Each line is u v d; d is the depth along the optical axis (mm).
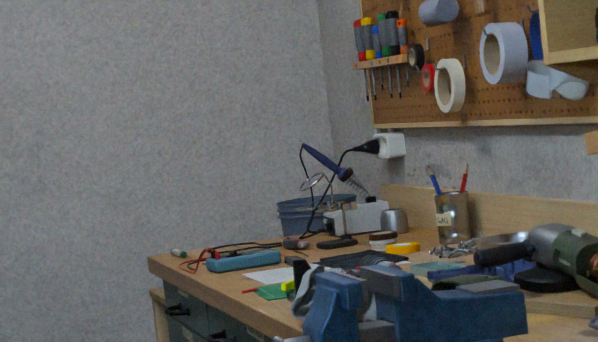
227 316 2714
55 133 3780
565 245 2102
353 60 3722
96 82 3807
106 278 3831
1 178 3744
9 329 3761
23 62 3751
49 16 3767
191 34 3877
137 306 3857
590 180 2503
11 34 3740
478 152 2980
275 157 3955
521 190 2793
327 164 3334
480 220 2955
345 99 3831
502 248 2156
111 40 3815
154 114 3854
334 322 1613
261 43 3934
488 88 2826
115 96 3823
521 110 2688
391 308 1649
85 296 3816
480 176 2986
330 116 3986
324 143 3994
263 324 2297
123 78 3828
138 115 3842
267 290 2529
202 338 2998
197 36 3882
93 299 3822
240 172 3928
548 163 2659
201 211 3900
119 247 3838
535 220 2691
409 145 3386
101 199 3820
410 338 1638
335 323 1614
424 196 3262
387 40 3283
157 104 3856
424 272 2486
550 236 2145
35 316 3780
